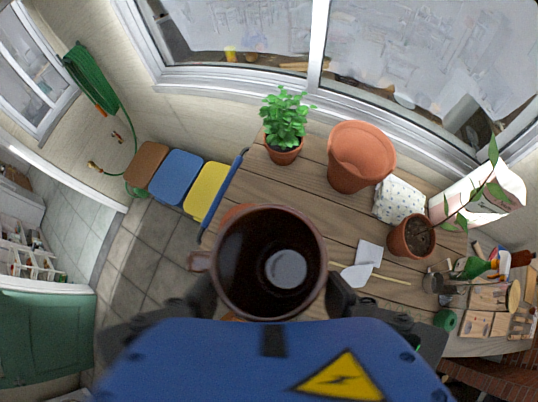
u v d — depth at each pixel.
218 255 0.131
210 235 0.518
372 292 0.429
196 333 0.053
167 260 1.387
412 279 0.425
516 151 0.208
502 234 0.448
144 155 1.173
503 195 0.126
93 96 0.746
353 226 0.498
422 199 0.462
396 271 0.441
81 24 0.304
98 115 0.954
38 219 1.569
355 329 0.054
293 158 0.539
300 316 1.186
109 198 1.316
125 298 1.277
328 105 0.505
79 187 0.990
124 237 1.480
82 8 0.227
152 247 1.432
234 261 0.166
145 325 0.067
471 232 0.545
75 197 1.719
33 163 0.564
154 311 0.080
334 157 0.393
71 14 0.232
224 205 0.546
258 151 0.604
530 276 0.338
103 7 0.257
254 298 0.168
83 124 0.863
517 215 0.315
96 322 1.179
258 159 0.593
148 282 1.326
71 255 1.441
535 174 0.168
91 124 0.928
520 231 0.340
